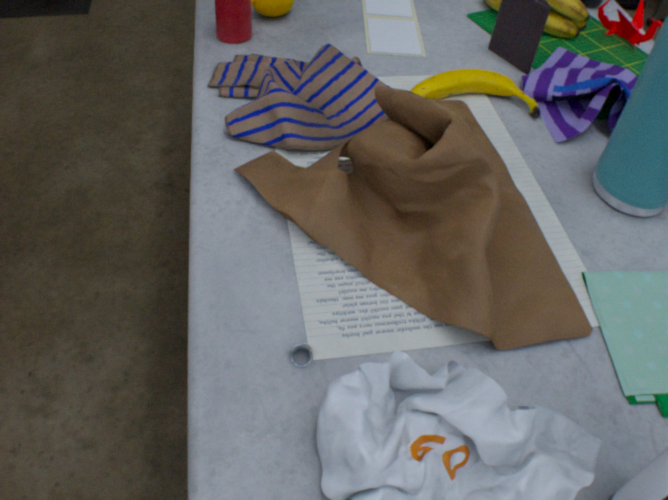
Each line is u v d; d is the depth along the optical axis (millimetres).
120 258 1529
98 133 1872
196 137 734
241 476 451
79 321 1391
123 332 1377
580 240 640
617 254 628
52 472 1139
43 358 1316
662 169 615
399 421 447
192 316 555
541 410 459
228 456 462
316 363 524
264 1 908
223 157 708
